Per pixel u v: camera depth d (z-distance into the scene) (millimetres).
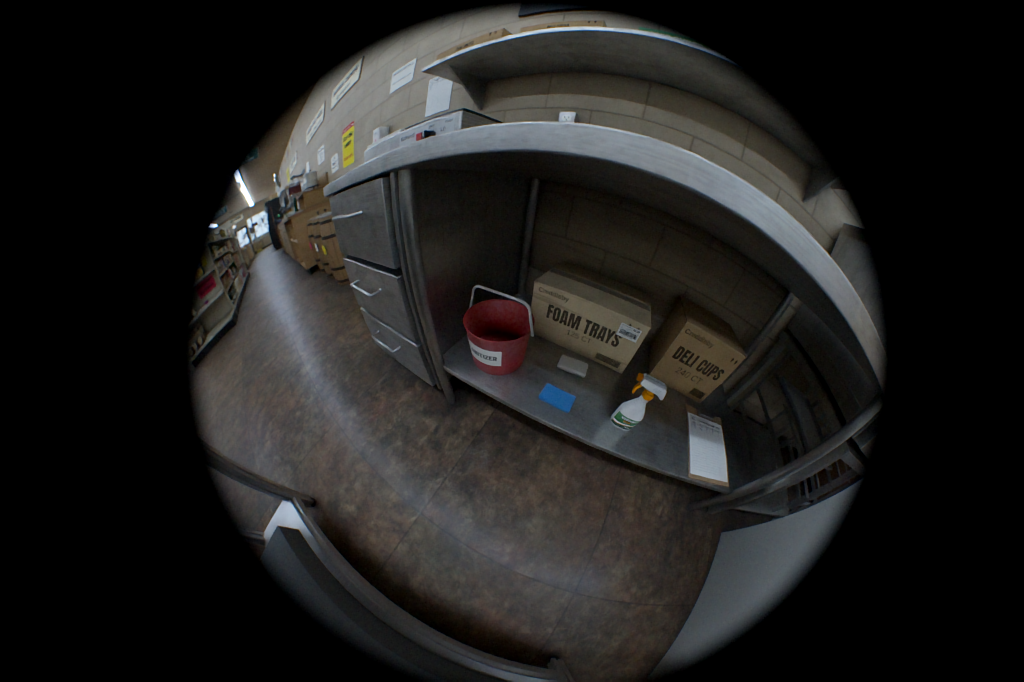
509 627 264
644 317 641
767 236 99
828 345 247
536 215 834
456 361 695
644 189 233
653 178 138
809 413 416
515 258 905
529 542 510
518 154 175
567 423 590
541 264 992
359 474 532
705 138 316
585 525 568
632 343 666
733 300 636
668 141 400
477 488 624
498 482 654
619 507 620
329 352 892
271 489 192
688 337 592
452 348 736
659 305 843
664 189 169
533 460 736
